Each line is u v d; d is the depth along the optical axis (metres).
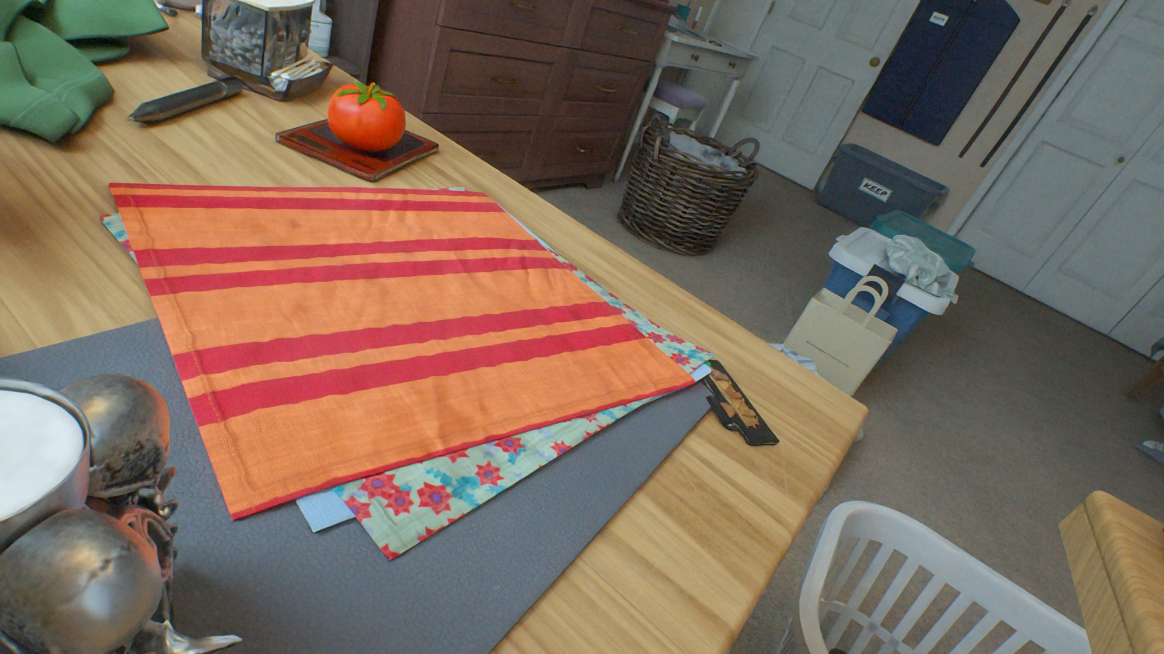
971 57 3.975
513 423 0.287
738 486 0.315
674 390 0.360
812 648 0.708
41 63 0.404
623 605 0.235
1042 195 4.079
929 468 1.924
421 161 0.530
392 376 0.285
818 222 4.013
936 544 0.952
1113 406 2.991
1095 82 3.795
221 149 0.426
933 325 3.081
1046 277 4.175
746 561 0.275
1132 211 3.844
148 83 0.474
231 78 0.503
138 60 0.504
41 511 0.106
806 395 0.419
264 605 0.189
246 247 0.334
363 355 0.290
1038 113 3.944
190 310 0.276
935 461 1.972
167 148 0.402
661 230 2.647
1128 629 0.387
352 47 1.863
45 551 0.102
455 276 0.378
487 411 0.287
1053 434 2.467
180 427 0.230
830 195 4.381
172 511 0.174
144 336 0.261
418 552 0.221
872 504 0.970
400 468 0.244
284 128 0.491
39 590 0.100
